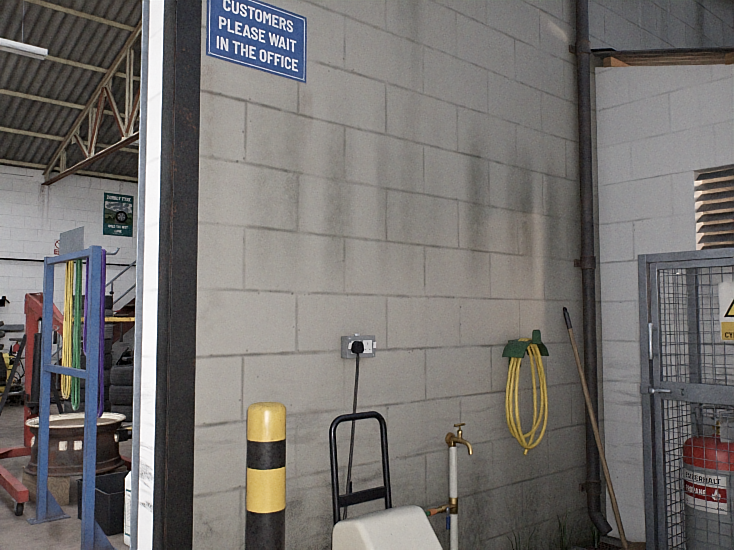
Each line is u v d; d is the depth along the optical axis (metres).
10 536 3.865
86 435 3.540
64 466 4.514
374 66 2.799
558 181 3.653
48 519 4.159
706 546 2.940
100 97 10.377
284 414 1.970
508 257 3.326
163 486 2.120
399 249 2.837
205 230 2.249
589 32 3.951
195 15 2.262
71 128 11.344
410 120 2.923
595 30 3.998
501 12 3.397
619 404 3.754
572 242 3.711
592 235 3.703
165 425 2.129
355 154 2.704
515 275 3.355
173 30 2.220
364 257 2.706
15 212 12.262
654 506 3.019
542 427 3.290
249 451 1.943
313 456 2.489
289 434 2.425
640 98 3.742
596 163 3.923
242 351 2.317
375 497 2.418
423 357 2.896
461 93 3.158
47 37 9.348
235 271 2.316
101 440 4.679
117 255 13.446
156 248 2.253
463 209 3.122
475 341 3.127
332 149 2.627
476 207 3.184
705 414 3.402
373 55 2.799
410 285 2.868
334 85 2.652
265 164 2.420
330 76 2.641
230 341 2.289
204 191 2.255
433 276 2.965
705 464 2.959
